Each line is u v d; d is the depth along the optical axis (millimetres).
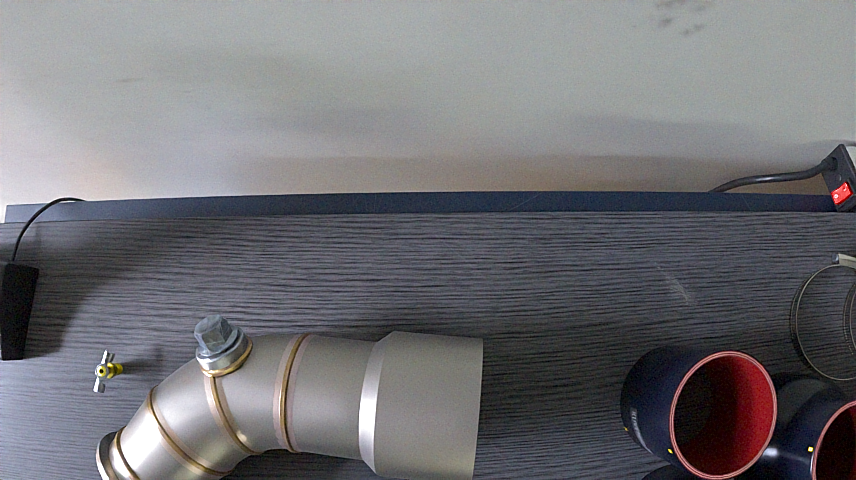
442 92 326
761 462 302
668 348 338
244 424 272
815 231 373
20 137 352
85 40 231
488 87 319
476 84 315
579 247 367
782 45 244
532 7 230
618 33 250
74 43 232
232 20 232
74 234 362
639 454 342
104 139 377
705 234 371
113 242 362
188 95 312
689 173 512
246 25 238
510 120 375
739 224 373
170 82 292
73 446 334
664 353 329
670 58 273
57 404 339
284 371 276
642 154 452
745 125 369
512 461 341
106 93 296
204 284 358
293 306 357
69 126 342
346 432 268
